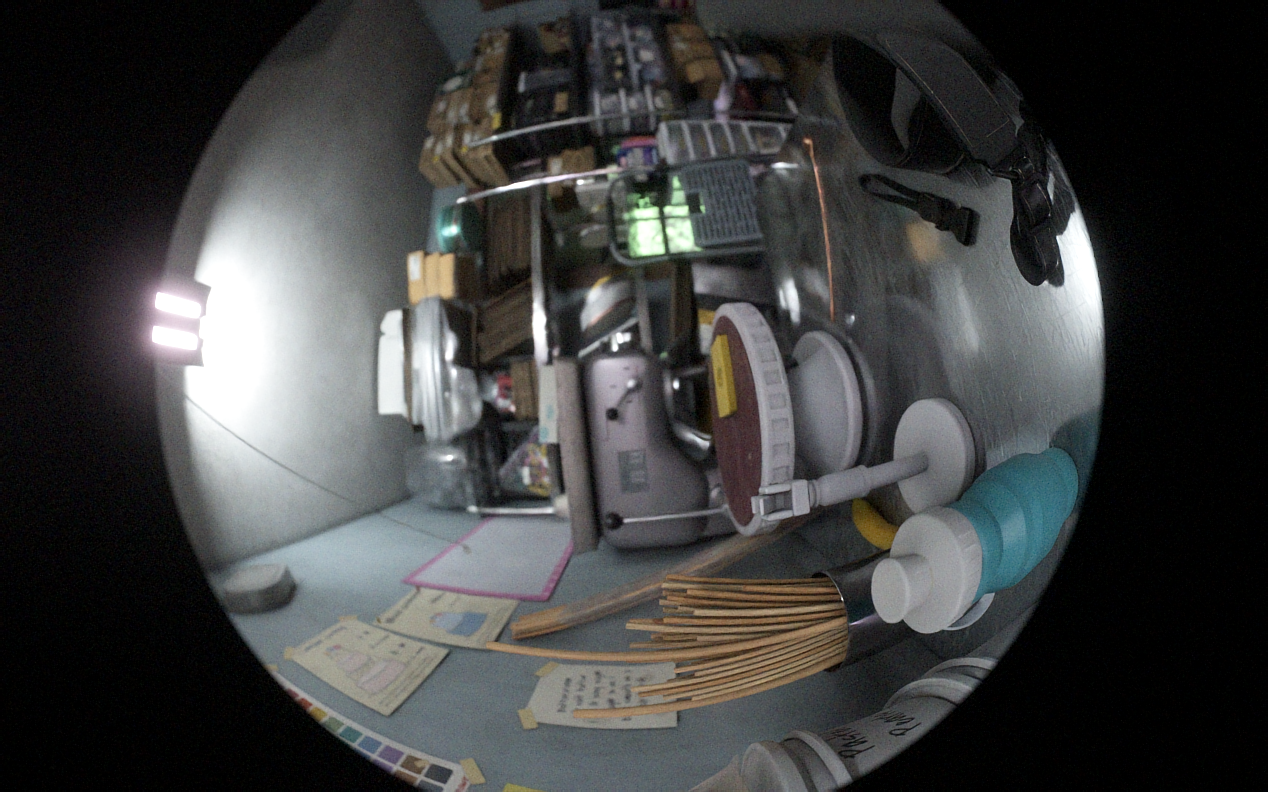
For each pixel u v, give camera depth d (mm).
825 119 400
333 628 411
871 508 402
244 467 632
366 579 671
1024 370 163
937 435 263
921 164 208
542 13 1706
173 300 321
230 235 583
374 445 1395
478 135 1579
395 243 1660
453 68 2046
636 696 367
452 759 198
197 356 425
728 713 306
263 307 784
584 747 261
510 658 462
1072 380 107
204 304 451
